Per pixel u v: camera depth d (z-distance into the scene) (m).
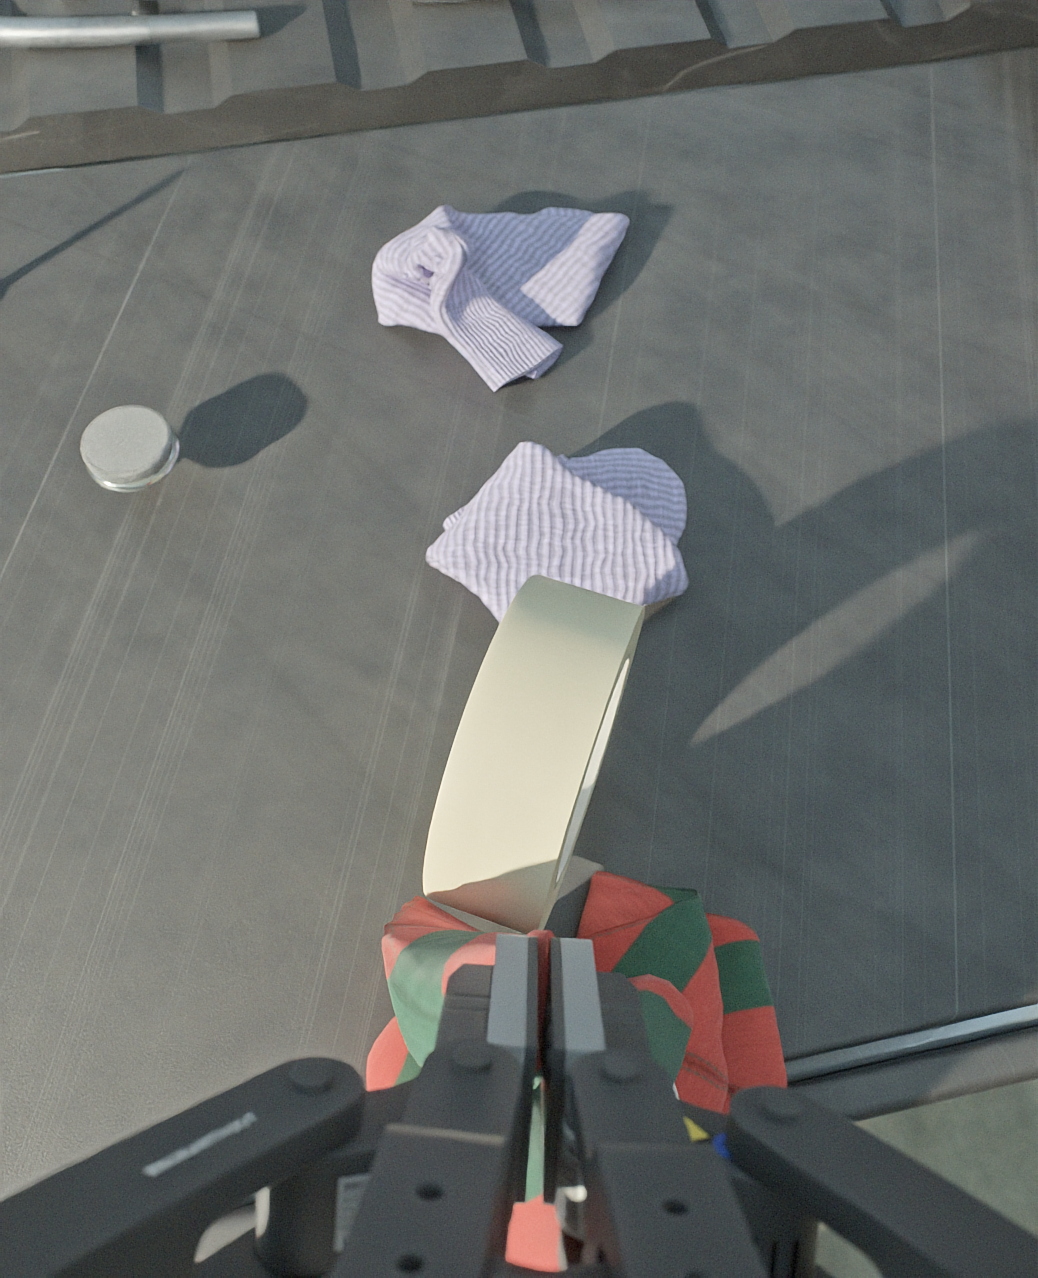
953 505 0.450
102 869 0.374
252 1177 0.103
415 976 0.208
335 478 0.453
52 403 0.470
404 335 0.490
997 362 0.487
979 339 0.493
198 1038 0.349
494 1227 0.094
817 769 0.394
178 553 0.435
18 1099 0.339
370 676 0.410
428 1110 0.113
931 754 0.397
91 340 0.487
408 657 0.414
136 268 0.508
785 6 0.609
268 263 0.510
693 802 0.388
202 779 0.390
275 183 0.536
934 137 0.558
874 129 0.561
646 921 0.349
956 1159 1.134
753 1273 0.085
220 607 0.423
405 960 0.221
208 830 0.381
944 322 0.498
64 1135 0.335
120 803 0.385
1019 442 0.465
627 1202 0.093
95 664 0.411
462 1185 0.093
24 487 0.449
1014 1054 0.349
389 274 0.480
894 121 0.564
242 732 0.399
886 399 0.476
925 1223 0.100
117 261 0.510
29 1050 0.346
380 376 0.479
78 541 0.437
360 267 0.510
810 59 0.620
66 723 0.400
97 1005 0.353
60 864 0.375
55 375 0.477
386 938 0.247
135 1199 0.096
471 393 0.475
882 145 0.555
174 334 0.489
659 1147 0.101
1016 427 0.469
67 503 0.445
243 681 0.408
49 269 0.507
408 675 0.410
